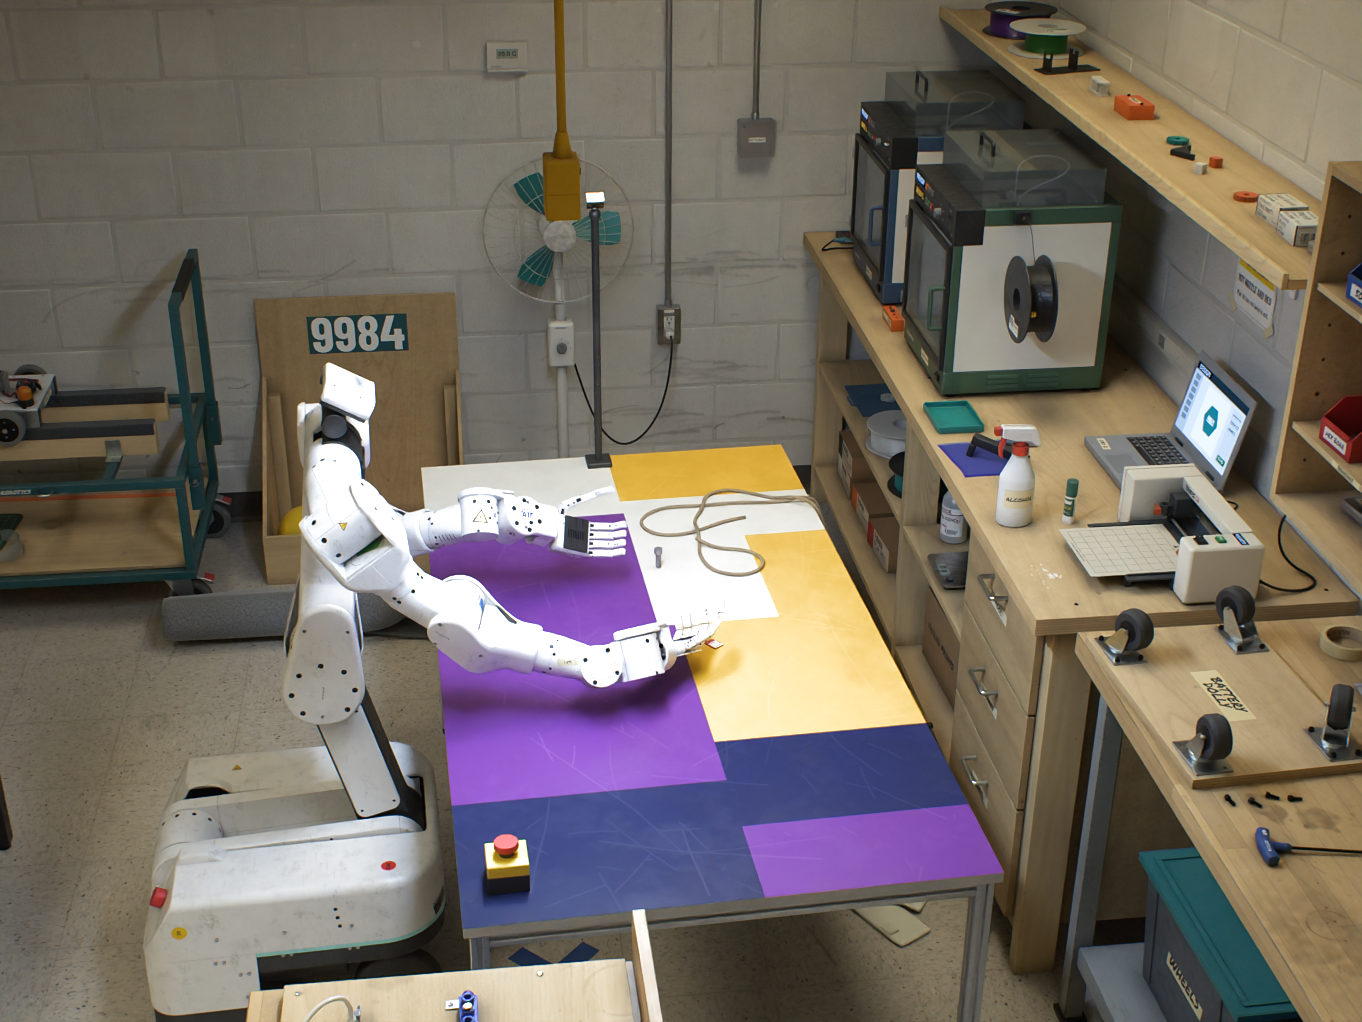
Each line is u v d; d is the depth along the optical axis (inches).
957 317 165.98
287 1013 93.89
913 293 179.88
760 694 134.36
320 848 140.65
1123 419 165.79
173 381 214.29
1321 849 107.67
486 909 111.90
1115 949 141.40
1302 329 120.69
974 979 120.33
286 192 205.62
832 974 150.14
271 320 211.04
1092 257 164.94
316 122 202.41
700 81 205.85
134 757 177.60
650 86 205.38
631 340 219.39
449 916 156.40
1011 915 149.30
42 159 200.41
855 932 154.94
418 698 187.62
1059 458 158.02
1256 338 152.27
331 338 212.98
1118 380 174.22
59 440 195.54
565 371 208.19
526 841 118.10
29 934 153.84
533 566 152.03
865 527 210.33
